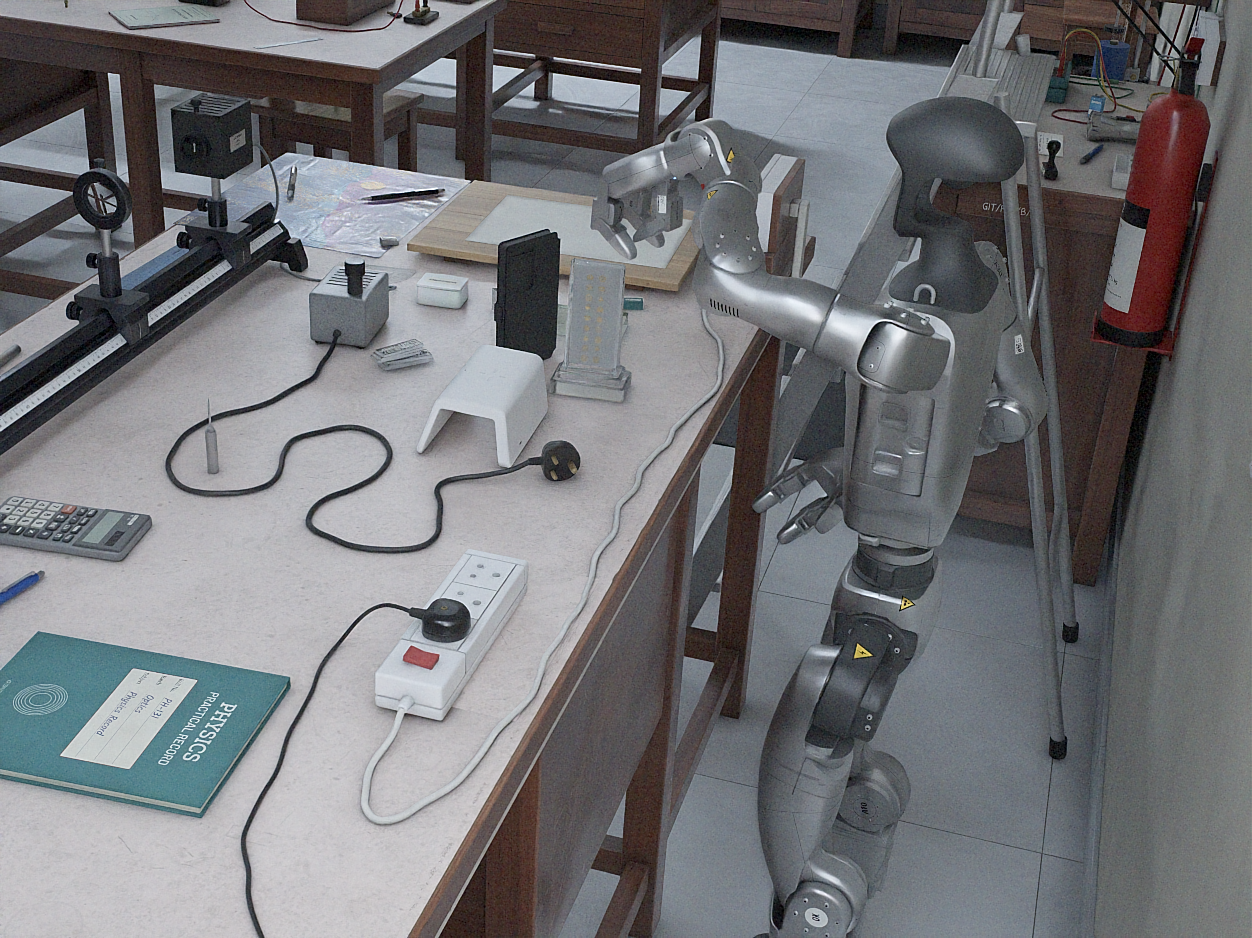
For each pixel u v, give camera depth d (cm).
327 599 163.0
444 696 145.7
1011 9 277.7
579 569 170.5
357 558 169.8
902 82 674.7
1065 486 338.1
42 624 156.5
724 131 179.7
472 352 214.9
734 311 169.6
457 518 178.0
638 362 215.2
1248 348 191.4
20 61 432.3
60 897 125.6
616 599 169.0
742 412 268.3
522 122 597.8
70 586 162.4
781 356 264.8
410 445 191.8
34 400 183.7
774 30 738.2
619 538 176.3
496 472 184.5
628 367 213.7
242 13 391.7
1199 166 281.3
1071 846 271.2
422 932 125.3
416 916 126.0
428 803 137.1
